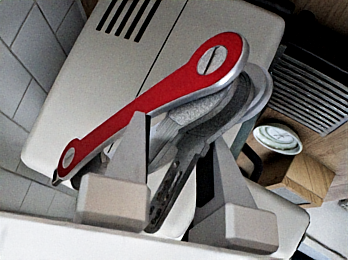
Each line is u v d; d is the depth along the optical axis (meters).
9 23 0.297
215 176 0.080
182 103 0.080
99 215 0.063
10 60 0.336
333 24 0.210
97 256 0.050
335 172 0.485
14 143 0.447
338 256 0.996
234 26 0.224
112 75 0.255
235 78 0.068
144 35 0.245
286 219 0.233
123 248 0.051
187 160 0.082
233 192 0.075
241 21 0.222
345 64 0.211
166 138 0.084
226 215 0.070
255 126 0.507
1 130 0.400
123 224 0.064
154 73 0.246
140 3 0.242
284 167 0.519
